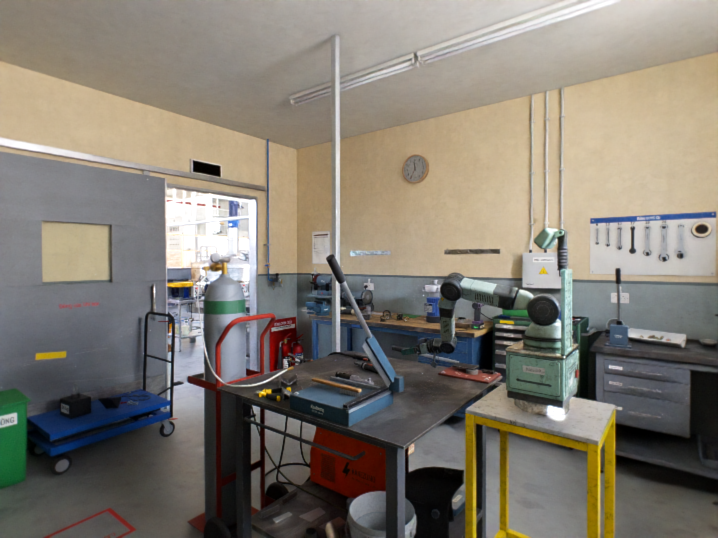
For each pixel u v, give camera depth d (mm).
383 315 4092
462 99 3733
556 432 1377
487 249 3884
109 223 3535
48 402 3192
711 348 2672
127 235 3654
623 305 3240
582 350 3127
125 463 2912
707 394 2941
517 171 3716
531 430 1429
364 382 1883
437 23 2533
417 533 1715
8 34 2646
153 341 3846
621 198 3240
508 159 3762
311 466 2272
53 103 3262
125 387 3647
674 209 3042
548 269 3458
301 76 3259
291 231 5345
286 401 1714
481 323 3458
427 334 3534
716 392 2911
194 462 2924
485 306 3907
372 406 1562
